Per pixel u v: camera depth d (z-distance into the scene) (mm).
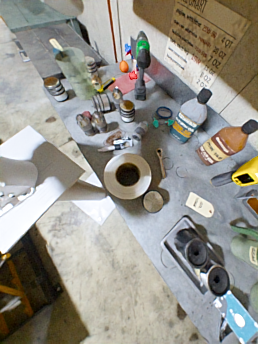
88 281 961
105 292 947
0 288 743
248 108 364
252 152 425
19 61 1814
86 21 865
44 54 615
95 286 954
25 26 702
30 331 800
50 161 387
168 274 336
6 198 307
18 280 885
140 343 850
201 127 559
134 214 386
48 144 408
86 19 848
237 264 365
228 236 394
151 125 528
